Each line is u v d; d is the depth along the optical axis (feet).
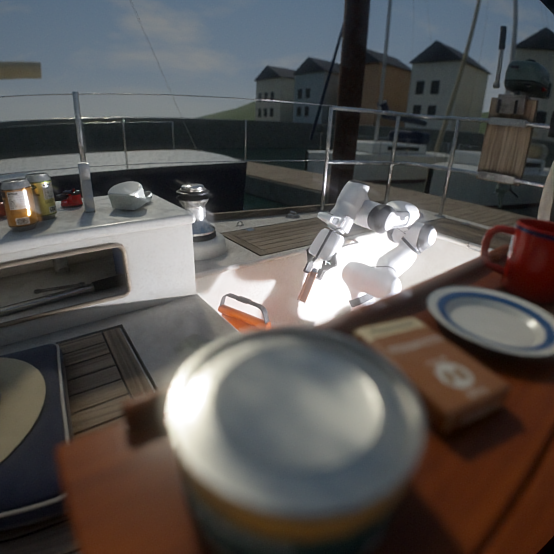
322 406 0.521
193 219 2.944
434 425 0.683
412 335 0.911
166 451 0.635
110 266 3.566
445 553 0.456
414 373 0.763
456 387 0.718
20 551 1.098
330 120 6.020
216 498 0.392
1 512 1.131
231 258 4.210
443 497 0.549
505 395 0.712
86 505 0.518
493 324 1.081
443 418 0.660
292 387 0.559
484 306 1.194
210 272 3.847
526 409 0.738
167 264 2.989
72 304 2.654
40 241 2.279
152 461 0.612
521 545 0.442
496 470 0.592
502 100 5.268
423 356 0.824
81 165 2.733
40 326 2.508
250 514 0.371
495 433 0.678
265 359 0.625
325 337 0.691
